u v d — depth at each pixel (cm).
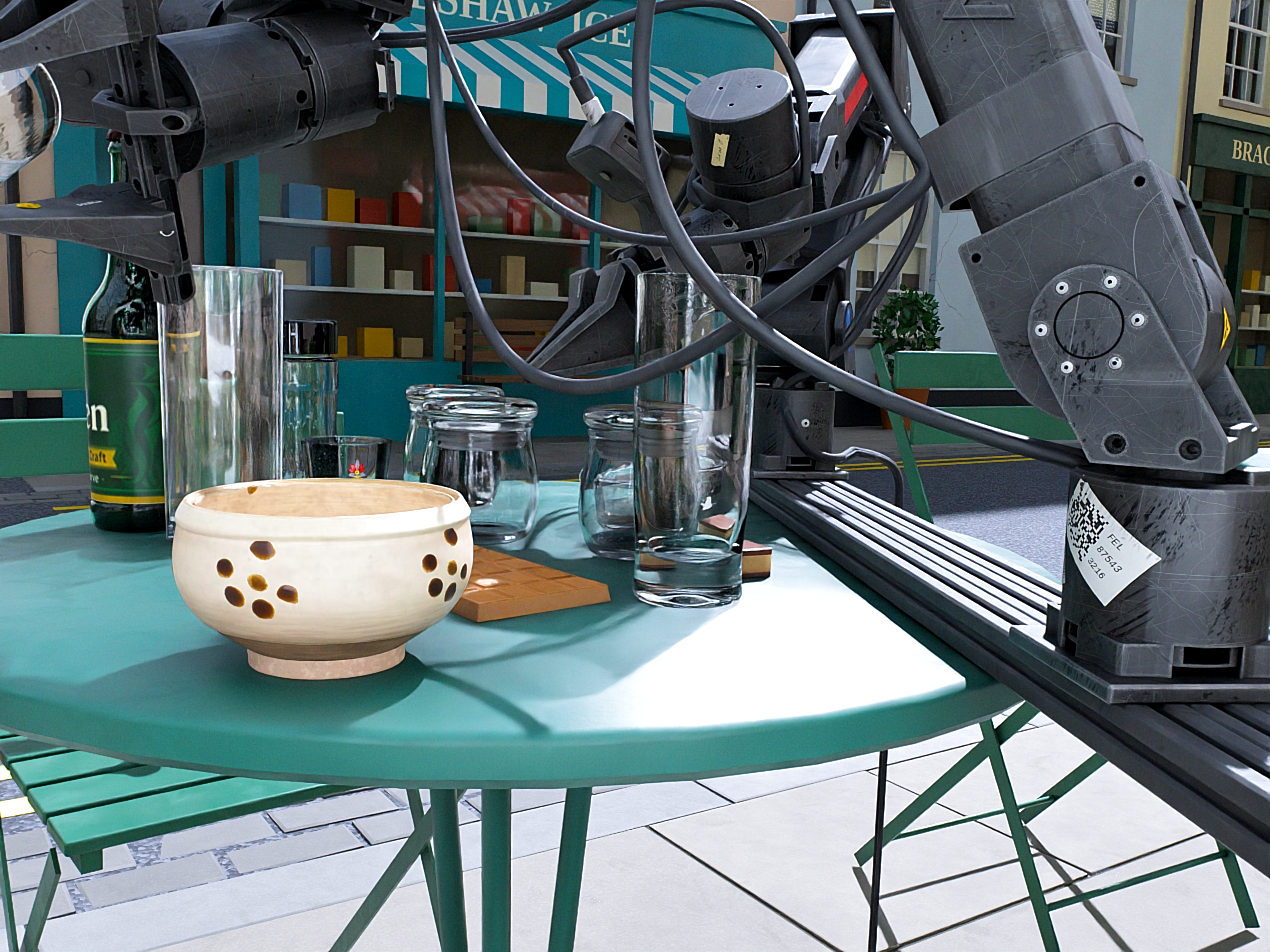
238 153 52.7
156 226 49.5
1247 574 34.9
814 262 41.2
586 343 68.2
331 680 41.4
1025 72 36.1
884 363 176.4
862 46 38.7
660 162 68.2
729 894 177.5
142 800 95.7
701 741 37.8
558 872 70.3
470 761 36.6
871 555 58.2
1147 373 33.6
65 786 98.0
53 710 39.1
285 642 39.5
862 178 91.5
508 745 36.6
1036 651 39.0
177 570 40.5
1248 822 29.2
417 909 170.1
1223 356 37.7
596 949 160.8
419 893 174.9
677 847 194.1
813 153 75.0
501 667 43.5
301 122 54.8
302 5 56.6
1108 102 35.4
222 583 38.7
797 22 94.5
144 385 66.6
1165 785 32.2
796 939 165.1
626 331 68.9
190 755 37.4
